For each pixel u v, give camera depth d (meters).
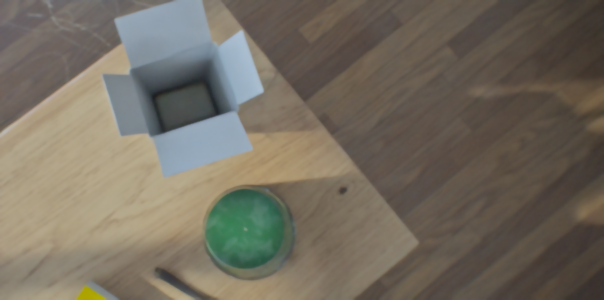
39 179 0.442
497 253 1.073
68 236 0.435
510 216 1.085
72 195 0.440
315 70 1.137
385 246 0.434
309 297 0.427
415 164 1.103
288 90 0.455
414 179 1.098
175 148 0.341
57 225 0.436
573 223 1.082
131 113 0.346
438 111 1.121
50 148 0.447
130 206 0.439
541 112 1.120
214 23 0.464
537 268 1.068
